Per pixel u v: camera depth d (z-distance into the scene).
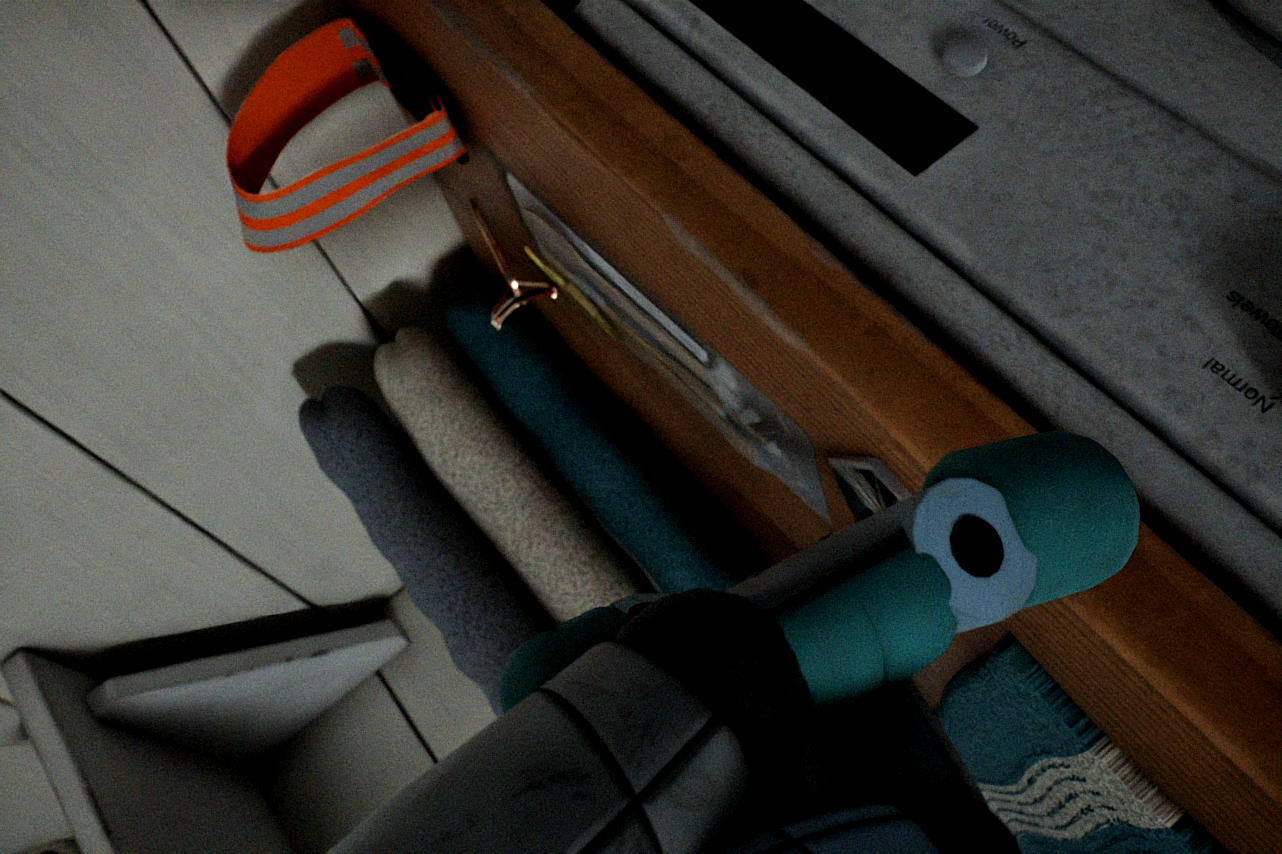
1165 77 0.400
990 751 0.439
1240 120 0.386
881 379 0.332
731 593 0.138
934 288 0.375
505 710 0.172
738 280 0.357
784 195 0.407
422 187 0.728
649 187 0.381
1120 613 0.290
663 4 0.456
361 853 0.109
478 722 1.021
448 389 0.687
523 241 0.603
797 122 0.417
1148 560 0.294
